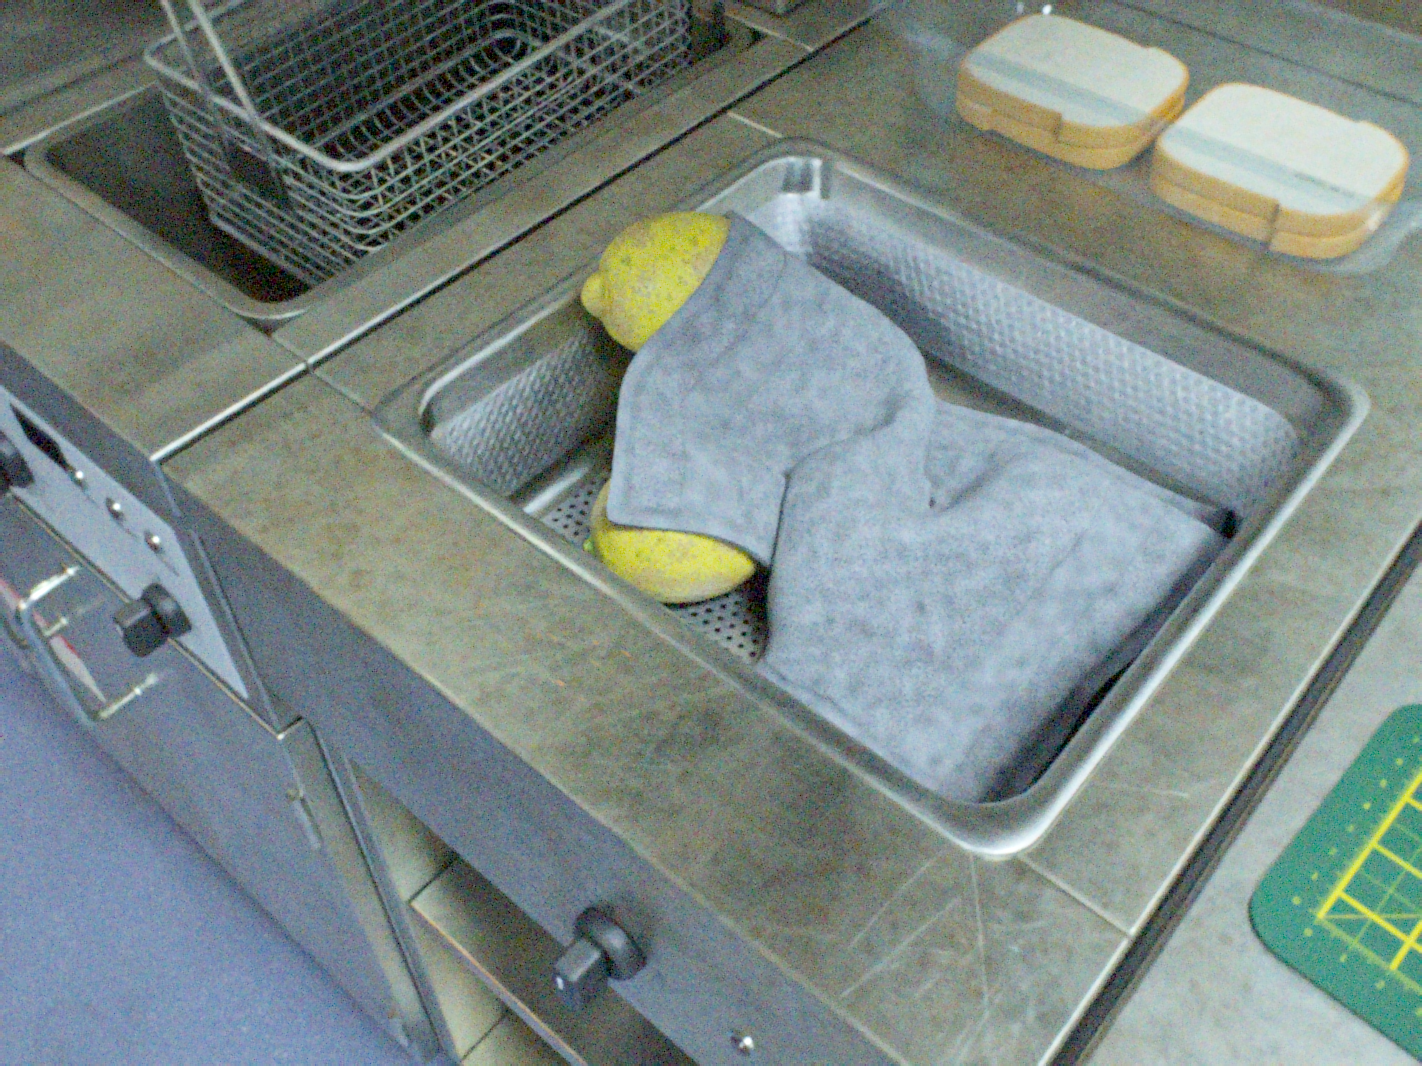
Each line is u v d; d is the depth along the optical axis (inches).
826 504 23.80
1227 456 26.52
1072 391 28.21
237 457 23.47
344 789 32.70
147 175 32.63
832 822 18.55
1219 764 19.15
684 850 18.27
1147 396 27.10
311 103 35.30
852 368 26.73
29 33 32.75
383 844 34.15
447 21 37.47
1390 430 23.77
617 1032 34.18
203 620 28.31
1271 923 17.40
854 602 23.46
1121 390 27.41
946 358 30.03
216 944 54.70
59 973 53.90
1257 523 22.17
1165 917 21.30
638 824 18.55
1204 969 17.10
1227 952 17.25
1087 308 27.10
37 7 33.65
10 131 30.67
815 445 26.91
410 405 24.22
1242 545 21.84
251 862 44.49
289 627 24.28
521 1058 44.95
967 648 23.52
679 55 35.55
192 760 40.35
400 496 22.81
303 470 23.24
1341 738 19.43
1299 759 19.20
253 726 31.24
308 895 40.38
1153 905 17.71
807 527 23.80
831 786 18.94
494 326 25.72
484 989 43.54
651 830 18.48
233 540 22.83
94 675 43.86
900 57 32.72
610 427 28.89
